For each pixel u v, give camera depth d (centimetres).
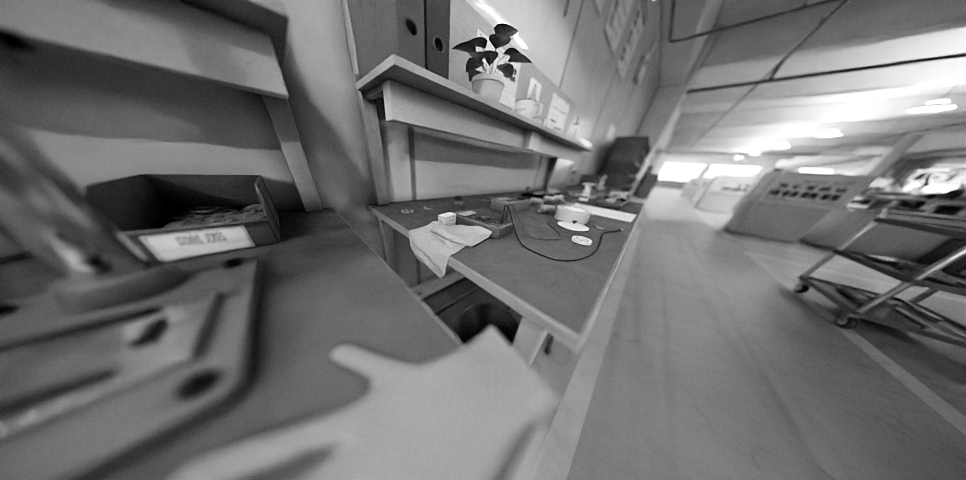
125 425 10.1
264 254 30.1
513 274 30.4
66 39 19.2
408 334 18.5
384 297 23.1
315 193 51.6
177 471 9.8
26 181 13.1
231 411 12.2
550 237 48.5
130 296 17.3
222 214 37.2
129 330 14.4
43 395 10.2
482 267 31.7
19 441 9.3
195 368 12.9
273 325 18.3
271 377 14.1
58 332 13.4
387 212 58.2
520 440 12.0
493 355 16.7
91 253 15.7
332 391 13.6
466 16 59.8
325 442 11.0
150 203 32.6
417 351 17.0
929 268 95.4
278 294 22.2
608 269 34.6
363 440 11.1
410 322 19.9
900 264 114.2
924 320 111.2
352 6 40.5
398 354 16.6
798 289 152.4
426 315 21.0
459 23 59.2
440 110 50.4
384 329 18.8
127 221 27.1
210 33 24.3
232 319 16.7
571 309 23.7
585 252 41.1
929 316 113.0
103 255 16.2
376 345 17.2
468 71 63.8
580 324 21.5
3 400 10.2
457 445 11.2
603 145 250.9
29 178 13.2
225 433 11.2
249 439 11.1
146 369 12.1
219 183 39.8
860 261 122.7
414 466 10.3
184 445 10.7
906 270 111.6
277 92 30.0
